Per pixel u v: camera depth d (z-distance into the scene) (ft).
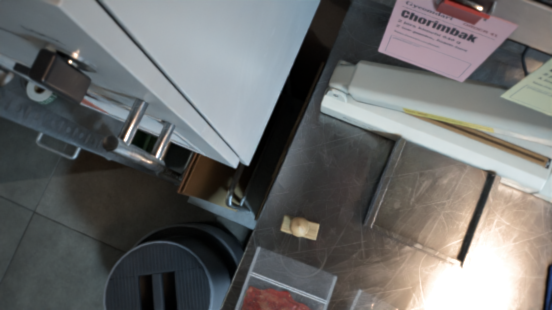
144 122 1.847
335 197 2.791
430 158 2.671
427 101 2.249
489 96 2.128
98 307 5.573
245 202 5.517
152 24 0.899
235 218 5.494
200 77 1.250
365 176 2.801
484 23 1.189
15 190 5.825
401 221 2.627
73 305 5.589
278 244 2.765
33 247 5.711
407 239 2.566
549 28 1.105
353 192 2.790
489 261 2.699
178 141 2.050
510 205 2.739
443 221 2.617
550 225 2.713
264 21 1.633
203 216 5.674
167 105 1.119
